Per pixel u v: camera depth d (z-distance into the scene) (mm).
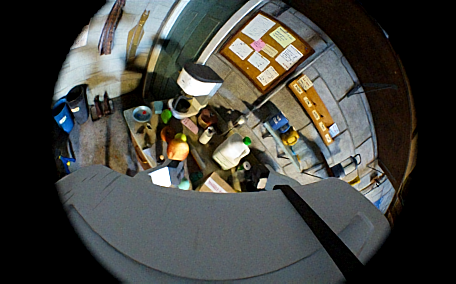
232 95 713
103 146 618
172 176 73
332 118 467
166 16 542
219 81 575
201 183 484
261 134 741
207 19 528
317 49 341
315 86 452
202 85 489
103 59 348
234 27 471
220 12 463
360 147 395
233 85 678
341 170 386
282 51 438
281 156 733
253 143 801
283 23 334
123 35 358
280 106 605
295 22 308
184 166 504
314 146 592
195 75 429
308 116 545
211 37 610
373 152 325
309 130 573
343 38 167
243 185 698
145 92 1264
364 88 254
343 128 444
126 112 385
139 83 1201
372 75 138
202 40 649
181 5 441
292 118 600
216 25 543
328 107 458
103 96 645
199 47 691
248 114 690
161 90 1130
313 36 311
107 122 741
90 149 448
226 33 503
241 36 481
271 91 591
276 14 315
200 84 475
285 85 537
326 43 291
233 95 710
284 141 564
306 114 547
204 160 609
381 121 194
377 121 236
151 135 454
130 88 1103
